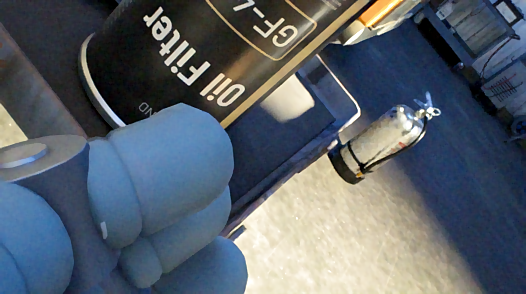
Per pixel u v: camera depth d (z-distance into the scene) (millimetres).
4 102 256
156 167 66
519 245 4066
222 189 74
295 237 1951
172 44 265
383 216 2609
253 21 252
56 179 59
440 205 3309
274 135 428
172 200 68
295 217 2032
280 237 1884
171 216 69
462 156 4433
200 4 254
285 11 248
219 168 71
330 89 544
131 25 276
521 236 4267
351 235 2264
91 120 289
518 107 6933
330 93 545
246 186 358
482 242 3469
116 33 283
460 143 4655
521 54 6769
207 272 106
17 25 292
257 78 276
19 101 252
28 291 53
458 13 6921
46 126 250
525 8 6626
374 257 2294
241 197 350
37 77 245
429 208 3137
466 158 4491
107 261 65
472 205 3802
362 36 2314
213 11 253
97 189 62
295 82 524
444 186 3596
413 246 2653
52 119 247
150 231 69
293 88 512
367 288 2101
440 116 4718
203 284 105
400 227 2677
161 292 104
